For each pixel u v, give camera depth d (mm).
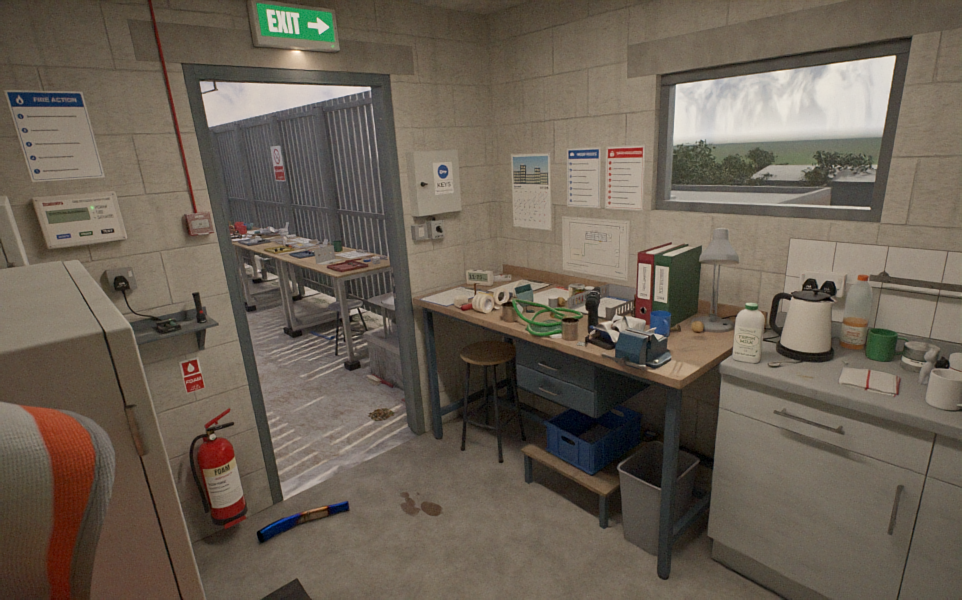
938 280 1730
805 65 1904
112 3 1848
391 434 3214
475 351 2871
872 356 1782
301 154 5737
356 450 3062
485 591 2048
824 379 1669
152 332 2053
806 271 1983
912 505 1510
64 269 738
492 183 3207
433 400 3060
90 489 300
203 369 2283
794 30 1868
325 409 3589
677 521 2209
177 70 2014
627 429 2520
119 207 1972
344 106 4743
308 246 5280
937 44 1603
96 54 1845
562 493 2594
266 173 6650
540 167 2908
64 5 1765
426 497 2621
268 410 3620
